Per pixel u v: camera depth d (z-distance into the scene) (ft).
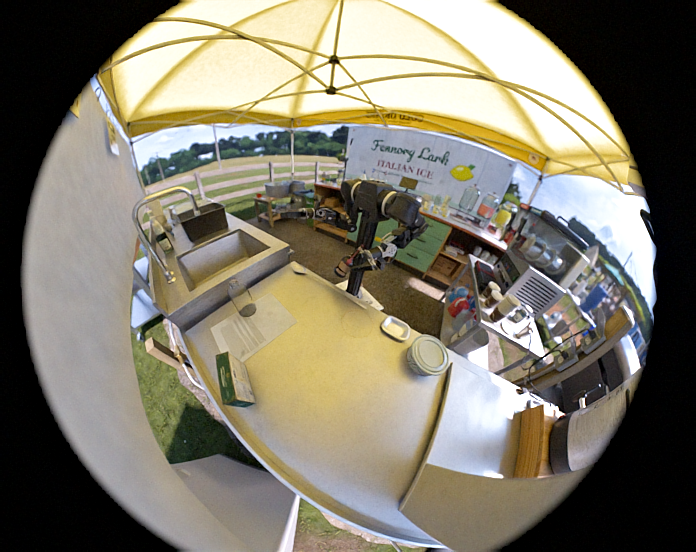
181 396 2.344
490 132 3.390
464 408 1.054
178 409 2.092
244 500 0.691
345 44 2.157
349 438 0.980
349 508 0.510
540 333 4.499
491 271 3.213
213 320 1.670
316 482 0.677
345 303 2.150
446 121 4.179
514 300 1.891
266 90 4.230
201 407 2.338
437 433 0.914
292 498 1.009
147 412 1.657
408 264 6.814
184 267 2.258
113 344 0.433
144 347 2.823
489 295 2.411
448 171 8.732
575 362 0.702
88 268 0.384
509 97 1.591
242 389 0.993
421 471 0.680
